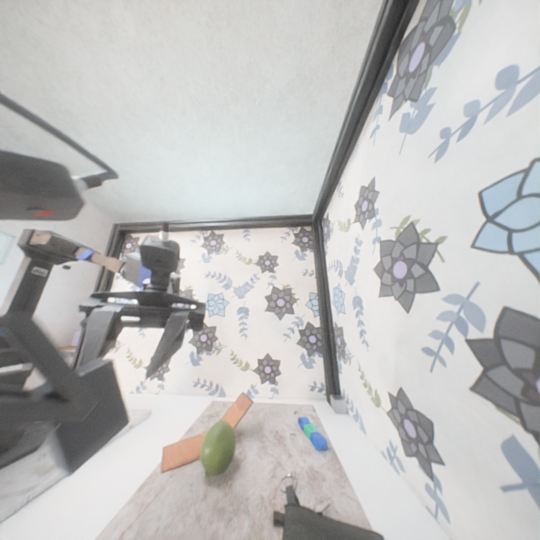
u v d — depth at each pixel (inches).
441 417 8.02
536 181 5.02
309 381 22.31
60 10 28.34
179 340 9.10
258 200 71.06
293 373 22.73
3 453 11.41
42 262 14.91
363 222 14.71
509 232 5.61
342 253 19.33
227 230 30.01
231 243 29.19
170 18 29.03
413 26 9.25
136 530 7.82
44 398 3.82
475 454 6.67
